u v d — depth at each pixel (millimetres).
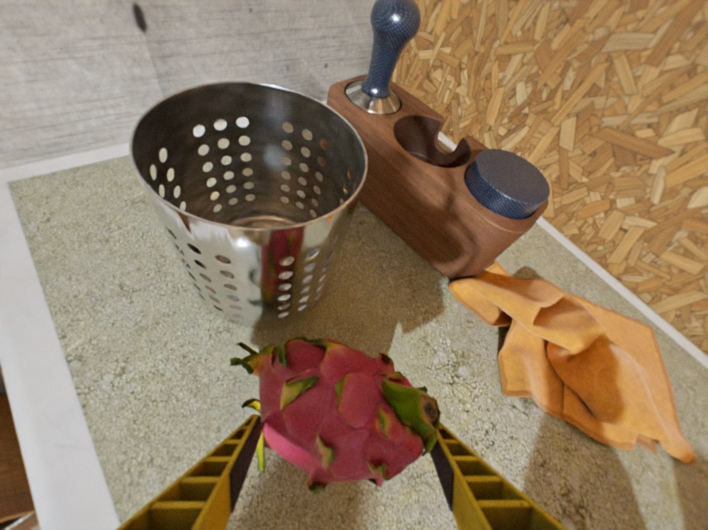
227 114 196
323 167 226
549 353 267
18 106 339
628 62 329
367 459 128
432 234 280
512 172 245
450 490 117
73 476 168
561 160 418
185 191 208
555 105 396
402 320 264
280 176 251
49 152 389
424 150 332
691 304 374
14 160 373
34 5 292
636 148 353
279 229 128
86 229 248
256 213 287
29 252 230
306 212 278
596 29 337
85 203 261
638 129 345
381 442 129
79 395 187
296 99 194
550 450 229
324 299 259
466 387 243
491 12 408
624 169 369
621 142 361
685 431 262
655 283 394
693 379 296
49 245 235
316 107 194
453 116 515
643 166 355
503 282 309
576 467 226
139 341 211
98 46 342
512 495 107
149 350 209
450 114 518
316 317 248
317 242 152
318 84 568
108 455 175
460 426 225
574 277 340
